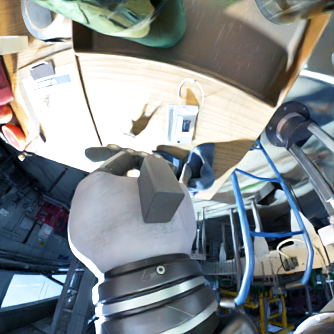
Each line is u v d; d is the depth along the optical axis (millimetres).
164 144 265
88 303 814
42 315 1846
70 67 144
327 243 334
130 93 190
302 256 740
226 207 2110
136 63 154
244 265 1437
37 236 2748
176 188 51
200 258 1522
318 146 1000
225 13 94
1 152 1361
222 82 128
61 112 210
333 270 479
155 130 242
